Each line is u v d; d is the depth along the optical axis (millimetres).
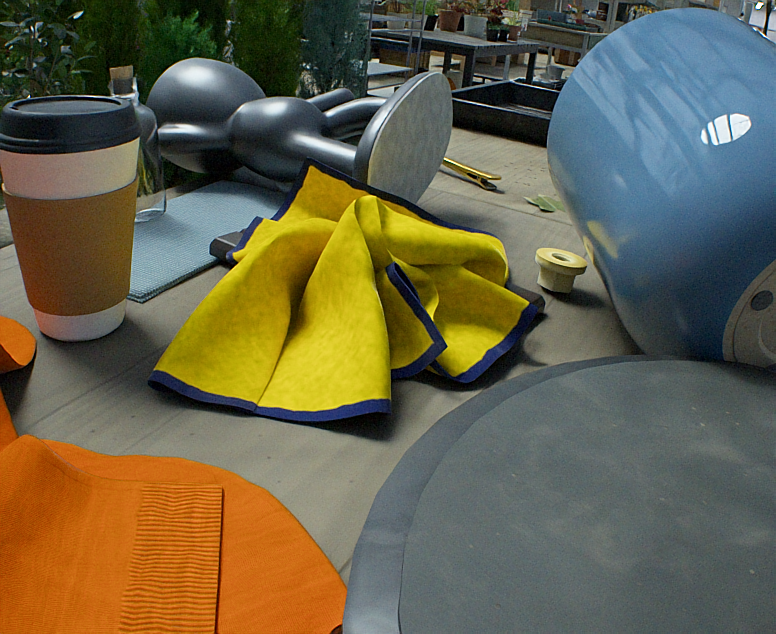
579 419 219
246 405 274
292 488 239
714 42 290
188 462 241
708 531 175
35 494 199
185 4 2237
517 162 709
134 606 178
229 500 226
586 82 335
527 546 166
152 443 251
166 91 513
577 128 335
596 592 154
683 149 258
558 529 172
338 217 438
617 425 218
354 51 2692
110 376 286
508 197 587
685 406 232
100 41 1971
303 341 314
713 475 197
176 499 220
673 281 263
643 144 280
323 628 184
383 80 6769
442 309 340
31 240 273
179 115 506
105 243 286
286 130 471
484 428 210
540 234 509
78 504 209
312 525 224
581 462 199
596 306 404
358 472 251
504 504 180
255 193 513
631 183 281
